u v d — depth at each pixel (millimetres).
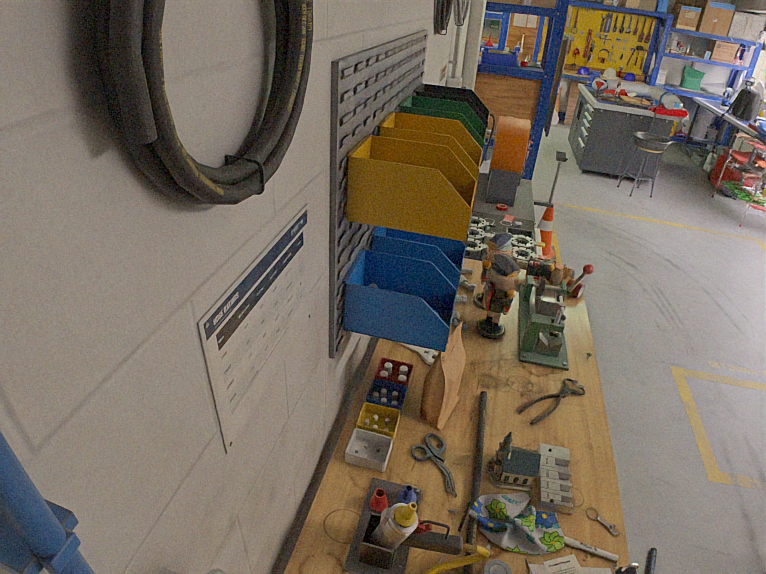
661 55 6797
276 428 781
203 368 506
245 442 659
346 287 975
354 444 1154
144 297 387
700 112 7381
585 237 4254
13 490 218
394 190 835
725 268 3901
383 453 1135
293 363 808
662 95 4976
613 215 4734
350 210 880
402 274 1096
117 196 334
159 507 461
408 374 1372
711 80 7238
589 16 7232
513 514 993
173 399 457
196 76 396
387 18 985
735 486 2042
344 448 1146
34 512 233
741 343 2996
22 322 271
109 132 313
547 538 948
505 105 3600
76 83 276
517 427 1221
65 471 324
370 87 913
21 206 257
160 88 294
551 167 5934
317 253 825
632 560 1757
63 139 276
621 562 909
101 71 281
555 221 4515
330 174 810
